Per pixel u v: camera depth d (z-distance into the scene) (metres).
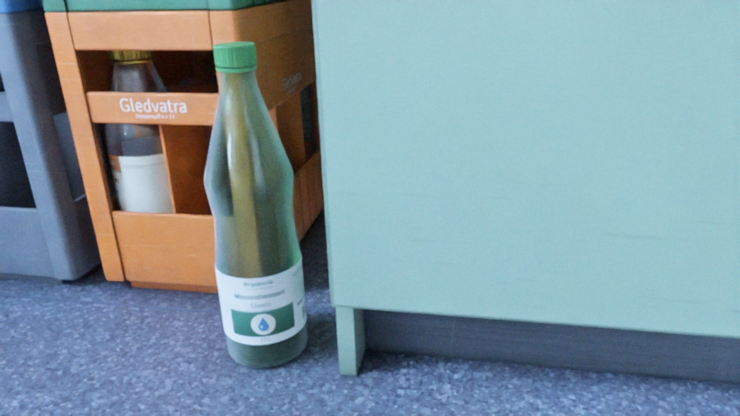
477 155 0.419
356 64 0.410
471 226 0.440
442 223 0.444
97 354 0.581
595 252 0.431
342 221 0.458
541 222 0.430
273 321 0.533
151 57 0.641
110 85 0.677
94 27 0.576
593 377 0.531
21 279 0.723
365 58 0.407
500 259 0.446
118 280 0.690
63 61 0.596
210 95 0.585
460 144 0.418
